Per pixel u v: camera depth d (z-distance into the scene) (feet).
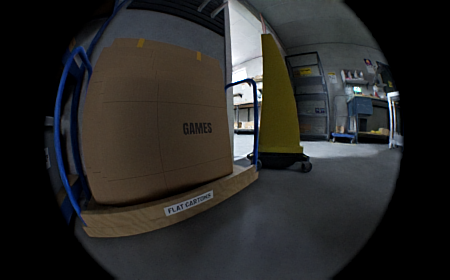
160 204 0.670
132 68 0.781
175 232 0.634
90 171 0.465
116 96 0.677
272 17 3.963
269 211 0.907
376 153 1.094
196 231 0.686
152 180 0.890
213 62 1.725
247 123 10.436
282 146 1.877
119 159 0.688
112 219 0.350
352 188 0.688
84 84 0.461
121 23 0.507
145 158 0.875
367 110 2.220
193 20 1.374
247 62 10.792
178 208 0.776
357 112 2.907
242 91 11.807
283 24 4.340
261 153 2.053
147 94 0.914
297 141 1.806
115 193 0.589
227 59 2.123
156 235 0.541
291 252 0.362
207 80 1.509
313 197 0.929
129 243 0.330
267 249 0.461
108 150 0.616
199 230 0.701
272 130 1.992
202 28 1.613
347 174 1.080
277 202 1.030
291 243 0.448
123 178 0.686
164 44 1.087
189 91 1.268
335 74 4.634
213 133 1.479
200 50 1.684
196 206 0.908
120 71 0.684
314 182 1.253
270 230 0.653
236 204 1.087
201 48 1.691
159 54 1.034
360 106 2.639
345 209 0.468
